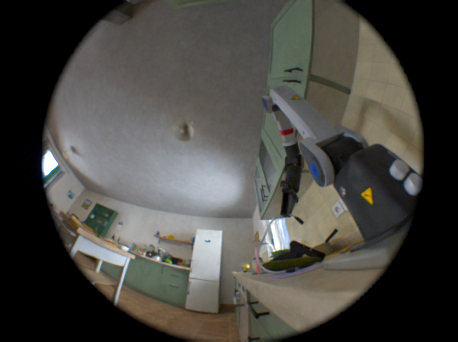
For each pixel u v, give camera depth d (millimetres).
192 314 776
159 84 1214
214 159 1955
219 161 1980
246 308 292
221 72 1186
